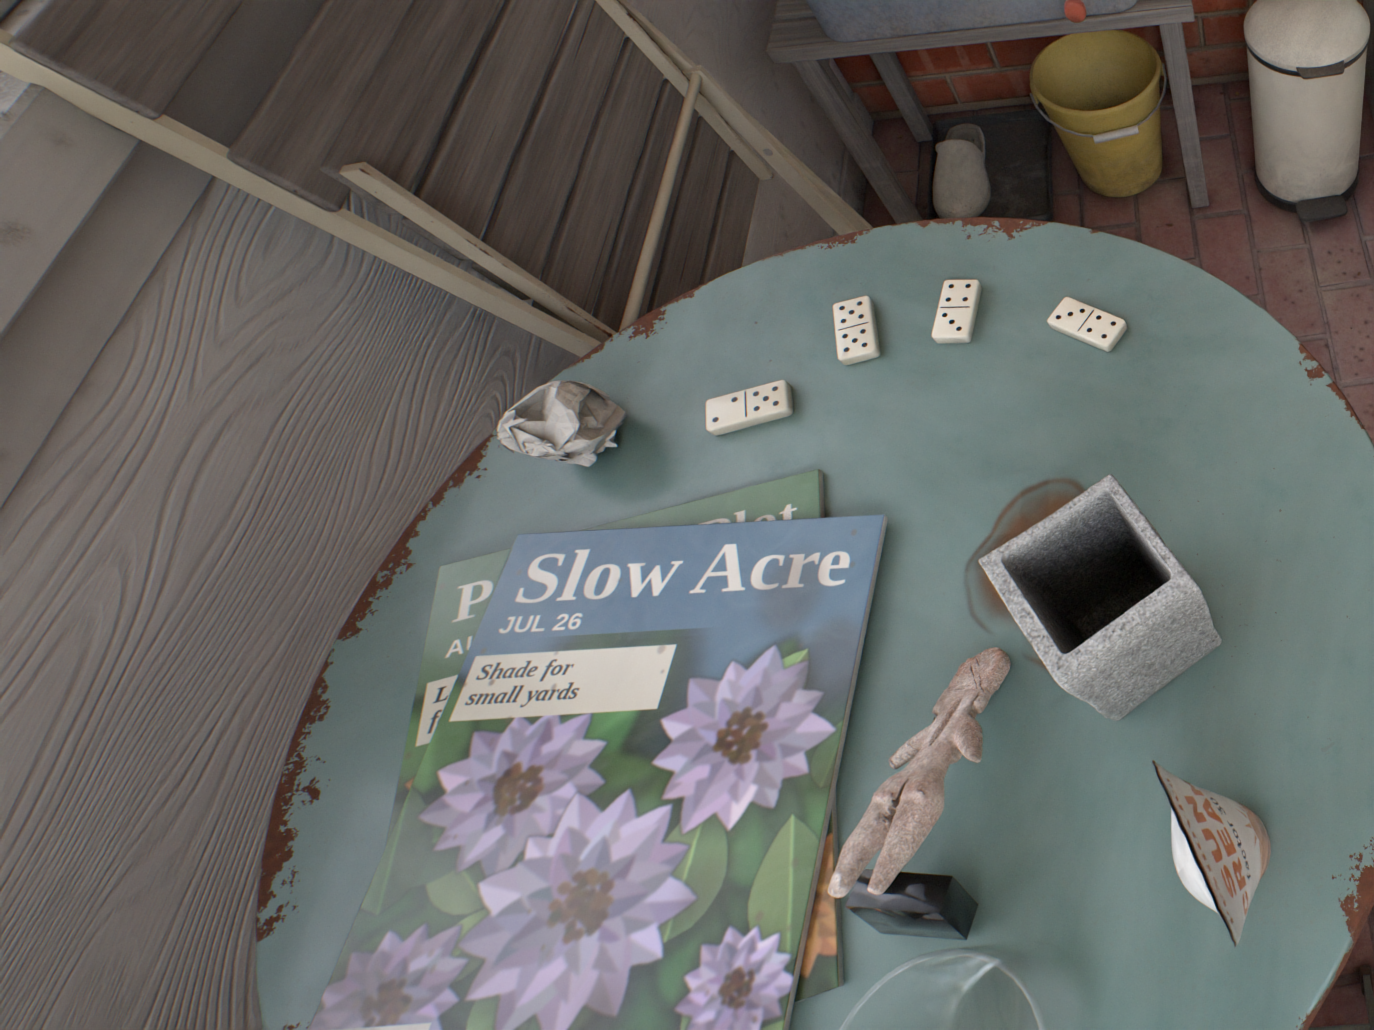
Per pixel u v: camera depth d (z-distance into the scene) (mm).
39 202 431
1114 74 1487
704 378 491
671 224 838
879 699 403
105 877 436
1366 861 371
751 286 525
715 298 520
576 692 394
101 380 465
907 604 426
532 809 369
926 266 534
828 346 503
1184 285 528
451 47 629
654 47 833
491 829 365
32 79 435
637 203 790
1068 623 389
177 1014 455
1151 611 310
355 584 579
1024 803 381
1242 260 1459
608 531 433
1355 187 1532
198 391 507
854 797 382
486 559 431
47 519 435
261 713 514
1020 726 398
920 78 1560
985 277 530
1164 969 351
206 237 523
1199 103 1652
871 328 500
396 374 629
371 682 405
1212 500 456
